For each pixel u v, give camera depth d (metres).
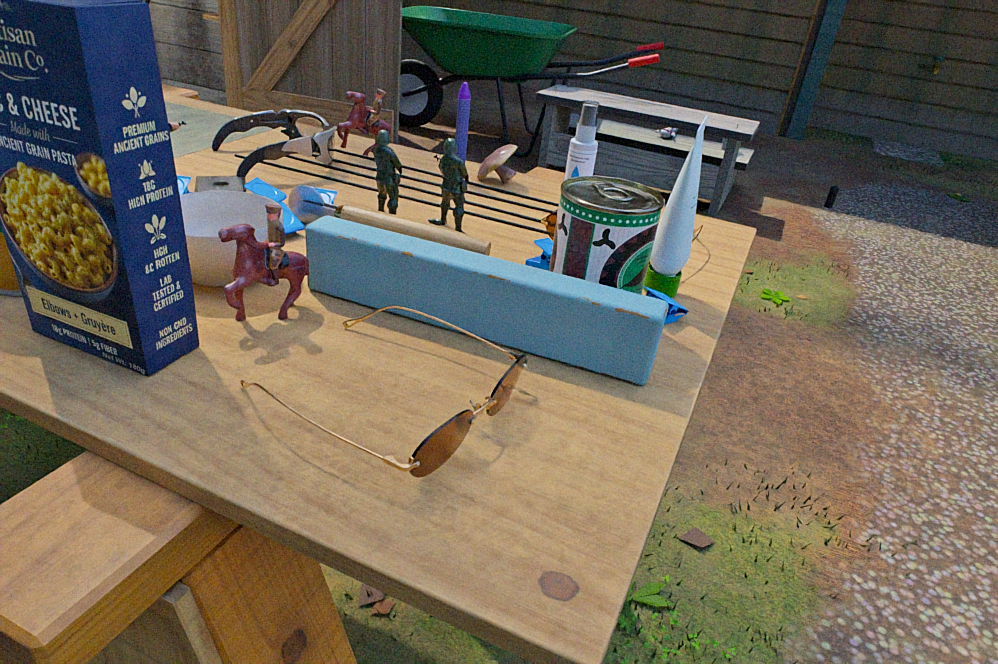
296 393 0.419
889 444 1.575
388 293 0.504
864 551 1.273
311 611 0.448
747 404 1.662
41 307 0.428
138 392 0.404
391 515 0.340
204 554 0.368
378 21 2.580
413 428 0.401
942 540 1.318
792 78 4.159
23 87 0.342
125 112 0.347
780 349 1.916
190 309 0.432
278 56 2.747
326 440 0.384
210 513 0.362
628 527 0.349
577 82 4.727
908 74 4.339
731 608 1.133
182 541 0.347
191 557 0.358
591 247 0.474
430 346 0.480
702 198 2.845
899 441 1.589
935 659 1.082
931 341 2.050
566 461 0.388
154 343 0.412
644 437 0.414
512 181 0.816
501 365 0.468
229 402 0.405
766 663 1.049
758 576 1.198
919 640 1.111
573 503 0.360
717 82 4.352
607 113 2.843
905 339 2.045
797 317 2.102
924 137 4.459
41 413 0.384
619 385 0.460
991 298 2.385
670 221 0.535
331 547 0.320
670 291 0.576
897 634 1.117
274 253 0.465
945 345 2.037
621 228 0.463
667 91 4.498
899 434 1.613
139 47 0.343
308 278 0.527
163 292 0.407
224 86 3.912
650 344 0.442
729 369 1.796
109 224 0.364
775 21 4.063
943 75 4.265
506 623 0.293
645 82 4.533
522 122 3.944
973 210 3.319
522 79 3.177
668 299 0.553
